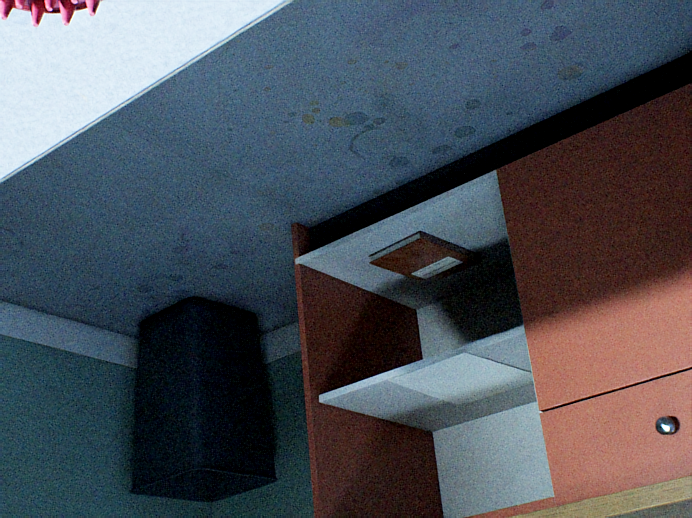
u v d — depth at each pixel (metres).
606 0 1.968
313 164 2.419
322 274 2.682
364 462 2.547
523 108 2.282
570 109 2.295
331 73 2.102
